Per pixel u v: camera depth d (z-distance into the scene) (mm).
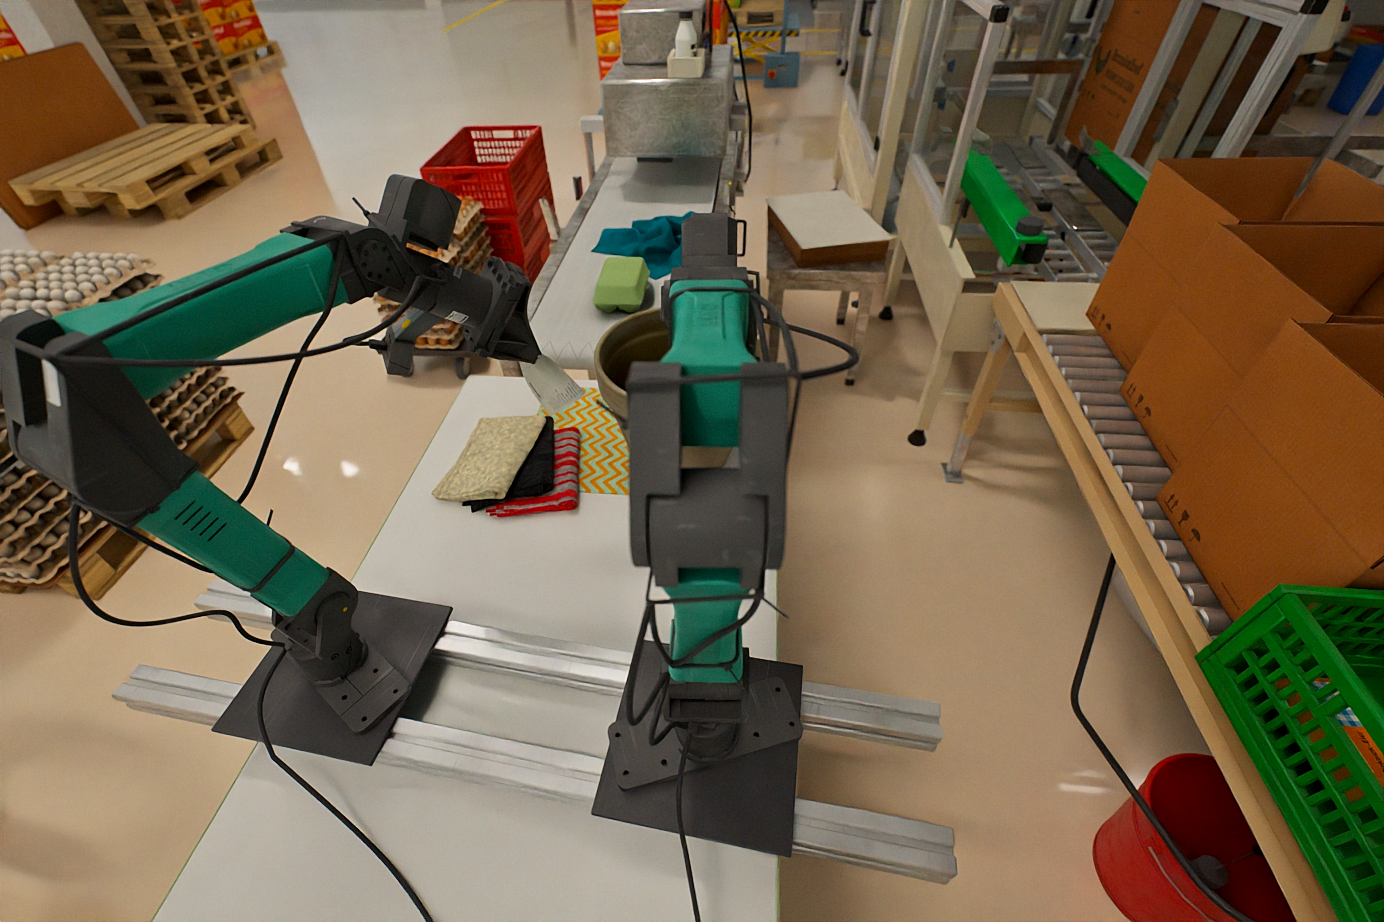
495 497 938
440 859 623
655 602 401
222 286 471
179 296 422
